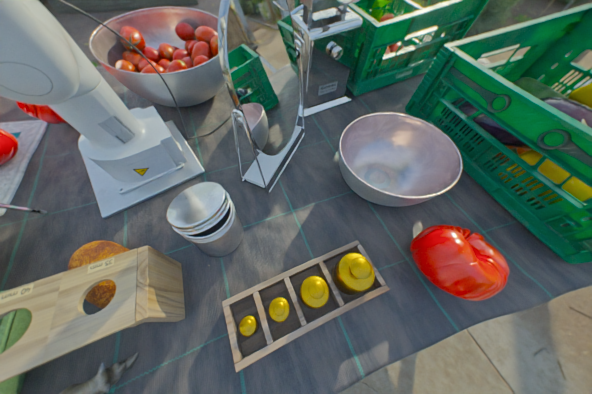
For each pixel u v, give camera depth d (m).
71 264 0.334
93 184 0.449
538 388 0.913
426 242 0.331
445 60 0.445
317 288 0.289
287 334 0.293
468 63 0.412
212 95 0.567
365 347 0.313
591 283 0.362
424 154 0.446
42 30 0.211
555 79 0.538
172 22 0.628
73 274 0.268
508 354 0.958
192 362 0.307
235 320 0.322
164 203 0.436
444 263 0.302
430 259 0.315
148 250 0.283
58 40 0.231
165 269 0.312
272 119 0.364
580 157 0.328
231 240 0.347
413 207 0.429
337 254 0.347
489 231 0.404
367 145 0.487
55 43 0.222
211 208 0.293
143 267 0.270
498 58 2.076
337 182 0.460
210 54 0.560
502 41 0.474
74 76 0.243
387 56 0.546
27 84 0.219
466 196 0.441
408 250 0.384
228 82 0.266
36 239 0.401
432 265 0.313
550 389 0.913
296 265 0.370
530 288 0.353
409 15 0.487
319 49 0.461
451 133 0.477
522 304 0.343
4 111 0.569
